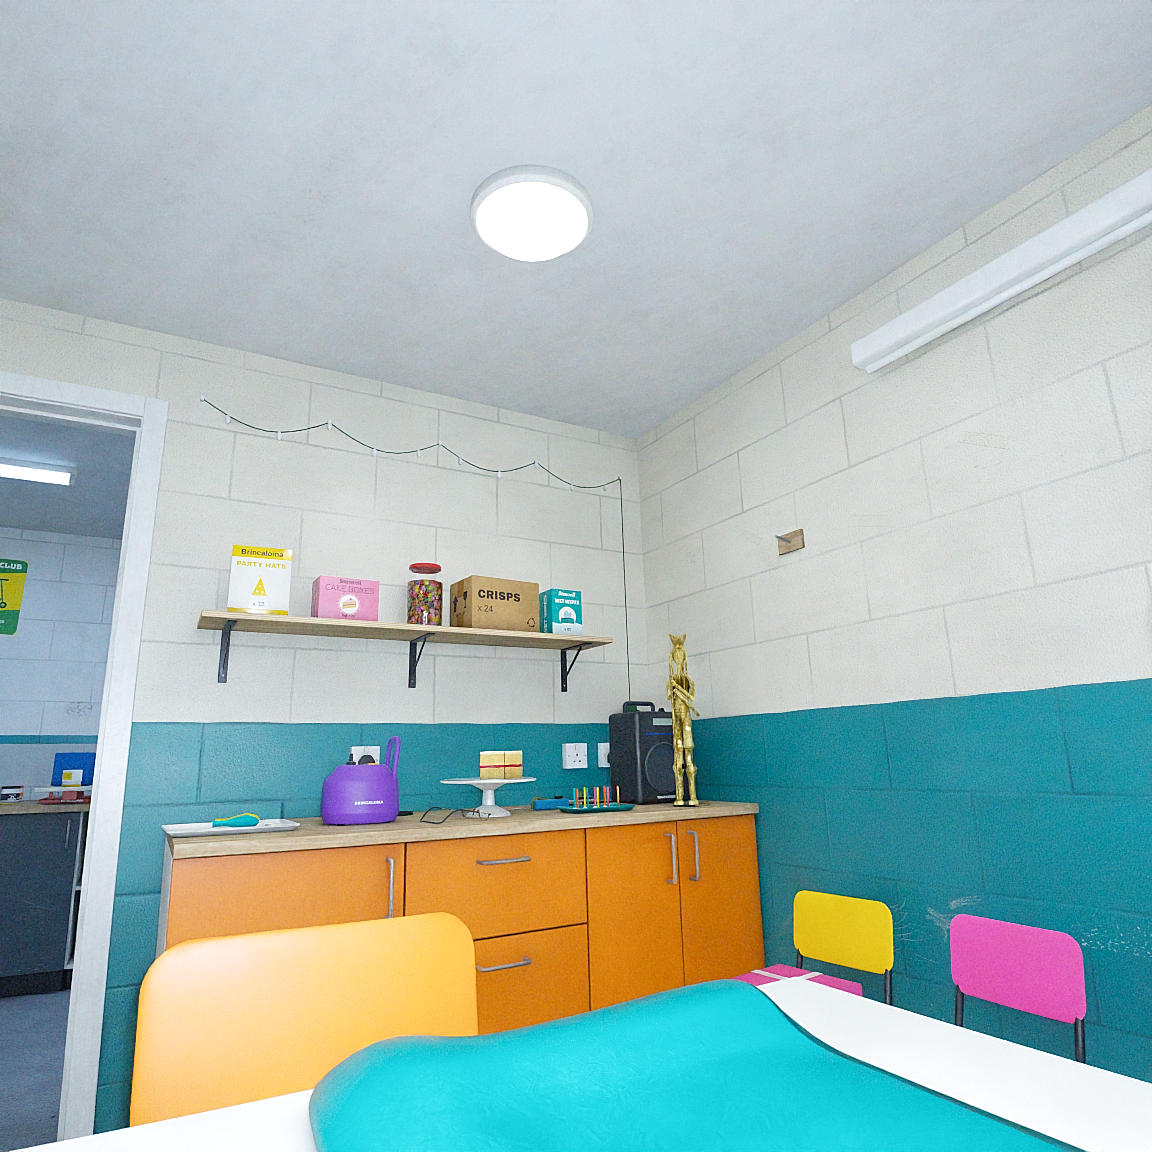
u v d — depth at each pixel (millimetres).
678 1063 609
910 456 1942
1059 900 1513
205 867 1527
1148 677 1416
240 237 1844
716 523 2609
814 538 2206
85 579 4167
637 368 2542
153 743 1997
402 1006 872
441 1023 884
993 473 1736
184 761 2025
